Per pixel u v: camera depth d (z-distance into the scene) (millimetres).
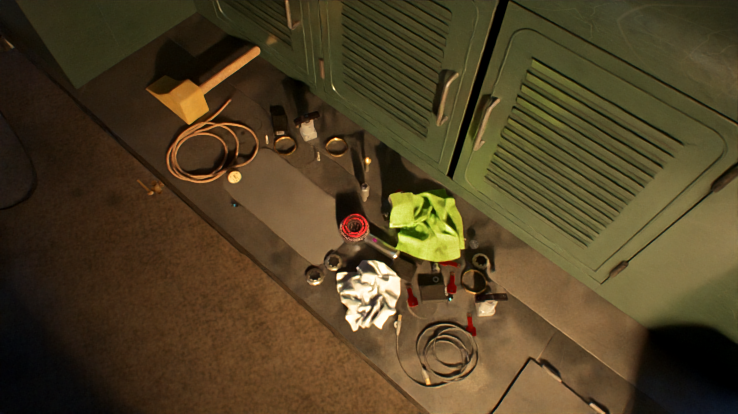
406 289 1306
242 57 1617
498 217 1386
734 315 1033
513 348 1236
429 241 1336
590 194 1074
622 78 846
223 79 1590
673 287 1102
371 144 1534
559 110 981
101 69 1647
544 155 1094
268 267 1329
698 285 1046
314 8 1311
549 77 949
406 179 1474
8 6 1450
